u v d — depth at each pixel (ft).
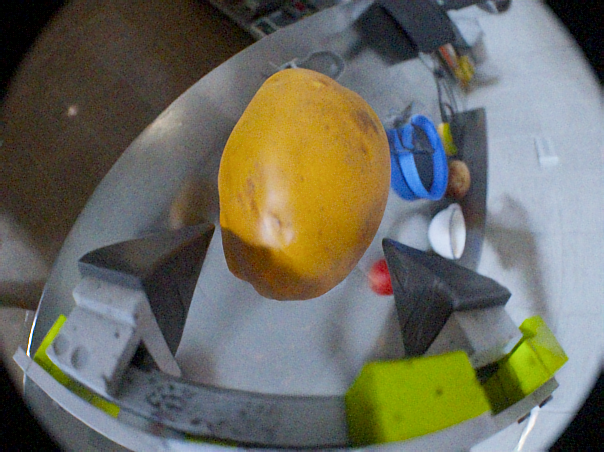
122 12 2.146
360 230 0.278
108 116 2.505
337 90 0.285
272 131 0.248
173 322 0.206
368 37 1.304
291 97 0.261
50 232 2.007
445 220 1.390
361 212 0.268
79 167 2.297
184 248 0.236
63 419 0.299
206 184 0.742
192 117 0.703
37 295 1.756
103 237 0.543
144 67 2.737
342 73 1.118
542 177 1.370
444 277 0.210
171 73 3.043
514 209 1.520
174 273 0.214
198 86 0.705
